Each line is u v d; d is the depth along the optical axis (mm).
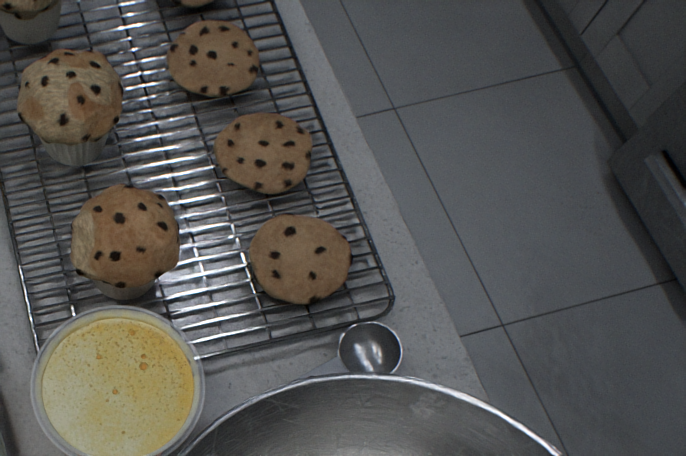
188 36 563
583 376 1478
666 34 1442
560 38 1772
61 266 510
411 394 379
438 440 401
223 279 524
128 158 559
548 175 1643
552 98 1717
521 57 1758
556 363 1488
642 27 1489
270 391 369
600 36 1584
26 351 504
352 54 1758
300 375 499
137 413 378
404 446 417
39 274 525
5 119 571
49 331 509
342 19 1796
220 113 574
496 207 1614
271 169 523
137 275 442
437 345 507
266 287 493
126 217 435
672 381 1475
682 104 1376
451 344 508
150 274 443
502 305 1532
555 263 1566
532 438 362
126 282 446
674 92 1386
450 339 509
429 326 512
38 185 550
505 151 1665
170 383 384
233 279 524
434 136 1678
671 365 1487
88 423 376
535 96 1718
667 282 1553
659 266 1565
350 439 422
